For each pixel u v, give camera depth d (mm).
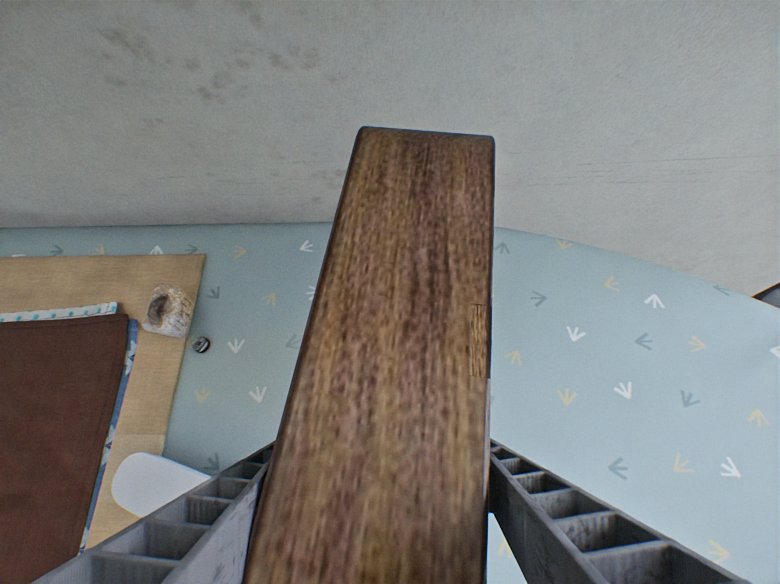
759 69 269
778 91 285
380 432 84
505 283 352
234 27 249
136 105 305
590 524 64
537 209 419
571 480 287
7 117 318
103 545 57
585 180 376
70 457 309
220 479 83
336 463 81
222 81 285
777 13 236
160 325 314
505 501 83
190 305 344
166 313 319
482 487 78
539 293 346
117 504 297
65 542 286
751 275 551
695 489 280
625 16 239
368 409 86
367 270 103
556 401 309
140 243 394
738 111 301
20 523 292
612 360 319
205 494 79
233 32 252
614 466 289
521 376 319
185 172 375
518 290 348
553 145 336
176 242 391
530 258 360
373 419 85
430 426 84
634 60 265
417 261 104
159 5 238
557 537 58
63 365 339
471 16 241
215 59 269
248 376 333
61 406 325
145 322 314
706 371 311
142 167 370
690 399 304
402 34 252
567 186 384
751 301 332
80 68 277
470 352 92
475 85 284
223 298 364
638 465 288
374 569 72
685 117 307
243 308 358
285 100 299
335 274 103
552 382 315
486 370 89
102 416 320
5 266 389
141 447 313
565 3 233
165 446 315
